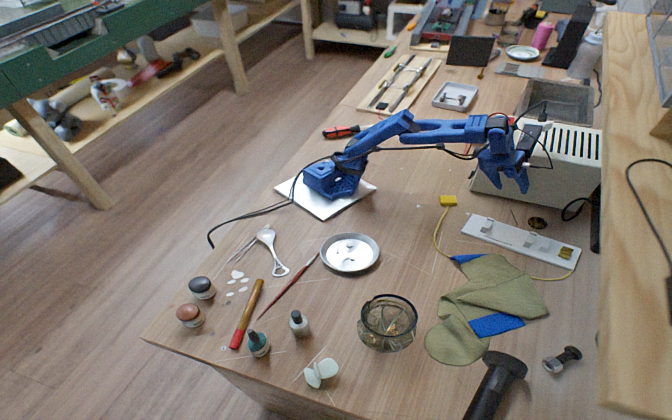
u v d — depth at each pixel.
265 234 0.770
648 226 0.316
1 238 1.759
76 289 1.563
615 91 0.461
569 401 0.549
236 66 2.378
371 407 0.550
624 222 0.320
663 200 0.336
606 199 0.347
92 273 1.616
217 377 1.311
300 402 0.797
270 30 3.305
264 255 0.741
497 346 0.608
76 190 1.970
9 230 1.791
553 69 1.219
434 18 1.357
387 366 0.590
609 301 0.272
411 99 1.091
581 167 0.699
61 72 1.395
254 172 2.037
